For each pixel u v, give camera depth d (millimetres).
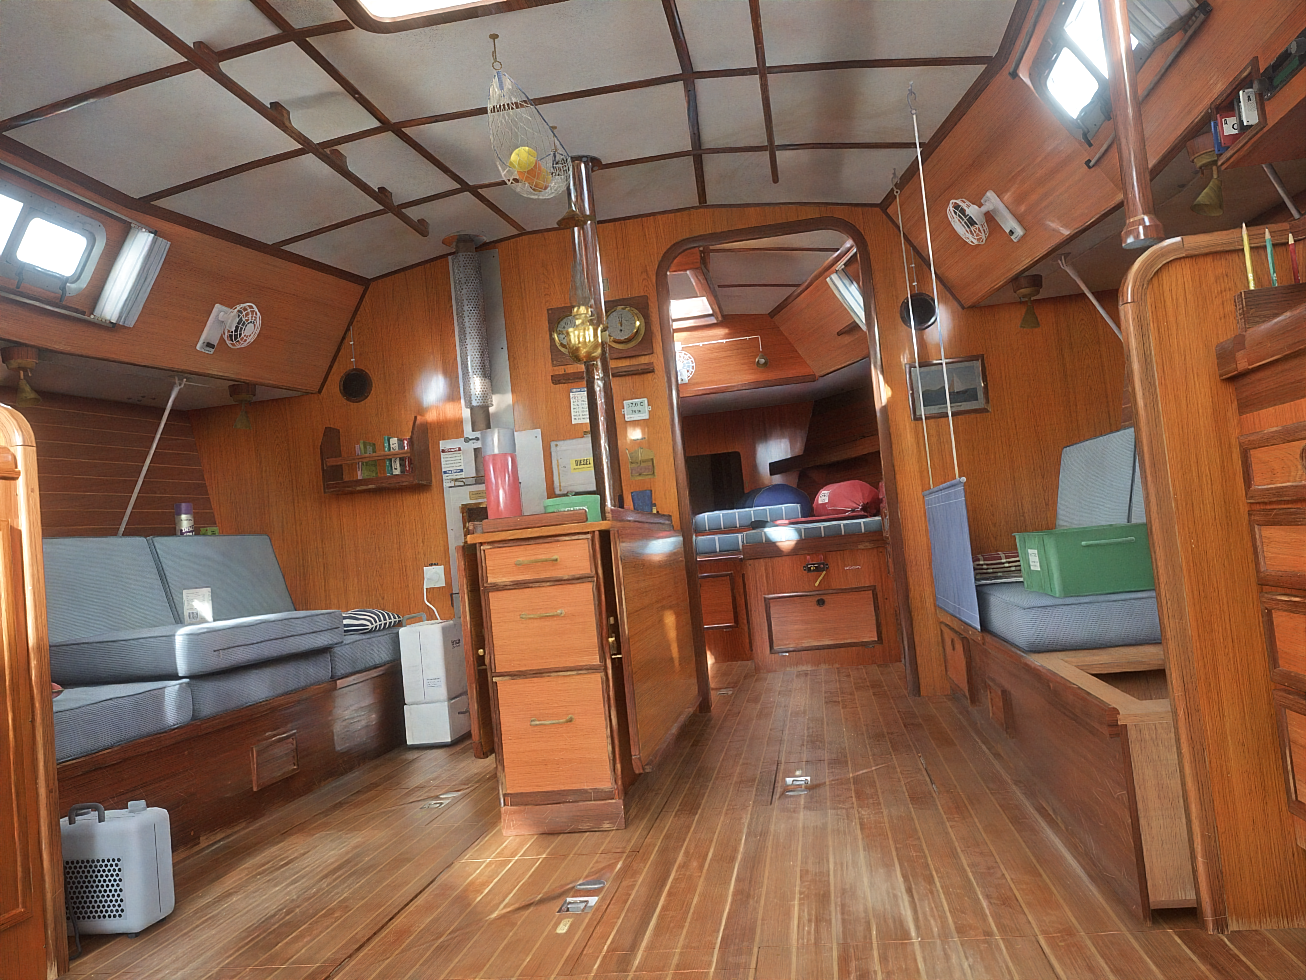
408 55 2594
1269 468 1407
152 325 3334
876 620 4746
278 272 3719
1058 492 3673
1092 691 1762
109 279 3086
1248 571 1509
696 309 5532
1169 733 1537
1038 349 3745
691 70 2823
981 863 1886
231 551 3870
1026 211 3047
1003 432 3751
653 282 3982
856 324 4623
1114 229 2906
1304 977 1327
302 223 3524
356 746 3458
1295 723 1413
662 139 3290
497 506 2476
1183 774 1514
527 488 4010
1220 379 1524
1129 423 3619
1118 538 2301
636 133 3222
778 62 2782
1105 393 3702
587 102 2966
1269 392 1410
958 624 3125
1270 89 1762
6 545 1758
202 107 2682
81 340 3129
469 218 3815
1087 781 1785
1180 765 1523
